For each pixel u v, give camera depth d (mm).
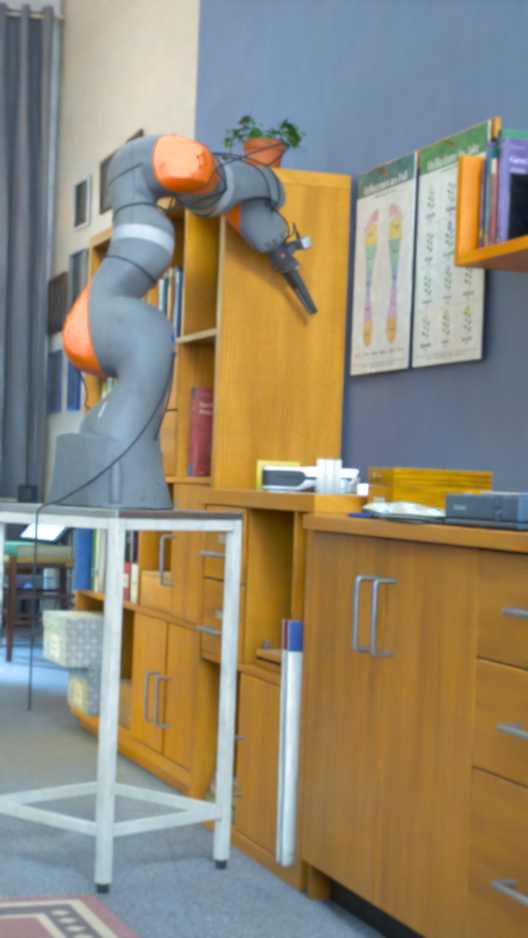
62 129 9291
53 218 9427
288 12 4910
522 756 2525
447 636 2785
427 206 3886
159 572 4536
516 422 3477
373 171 4200
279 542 3897
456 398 3749
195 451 4555
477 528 2696
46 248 9331
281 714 3561
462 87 3782
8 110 9352
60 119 9352
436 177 3845
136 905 3288
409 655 2925
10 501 8639
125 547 5239
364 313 4220
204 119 5671
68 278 8999
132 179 3728
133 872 3563
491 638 2635
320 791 3296
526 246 2990
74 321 3604
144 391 3555
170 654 4557
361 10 4373
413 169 3969
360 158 4340
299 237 4172
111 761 3370
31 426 9318
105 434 3549
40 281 9250
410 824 2894
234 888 3457
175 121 7132
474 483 3345
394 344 4035
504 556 2605
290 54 4880
